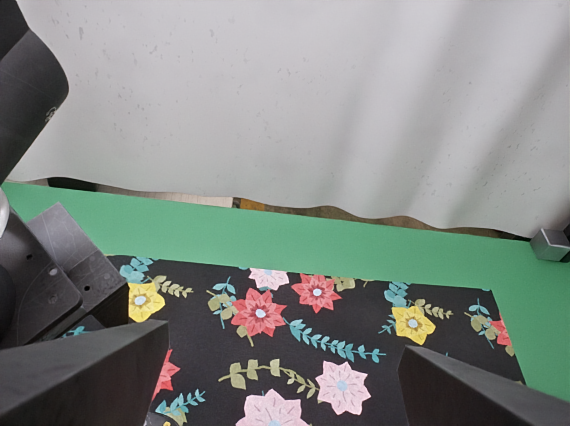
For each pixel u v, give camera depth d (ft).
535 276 2.344
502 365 1.941
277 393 1.692
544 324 2.144
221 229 2.187
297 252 2.175
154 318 1.806
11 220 0.796
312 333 1.885
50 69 0.607
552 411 0.258
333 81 1.852
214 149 2.100
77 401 0.245
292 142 2.059
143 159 2.119
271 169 2.180
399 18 1.688
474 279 2.257
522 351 2.021
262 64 1.803
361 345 1.888
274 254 2.142
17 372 0.229
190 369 1.694
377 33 1.729
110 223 2.095
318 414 1.666
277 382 1.719
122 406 0.328
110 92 1.864
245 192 2.321
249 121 2.004
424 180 2.285
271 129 2.017
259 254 2.127
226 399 1.644
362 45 1.755
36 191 2.144
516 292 2.248
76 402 0.244
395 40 1.748
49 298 0.739
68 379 0.231
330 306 1.989
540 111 1.966
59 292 0.744
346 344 1.879
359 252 2.243
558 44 1.711
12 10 0.542
